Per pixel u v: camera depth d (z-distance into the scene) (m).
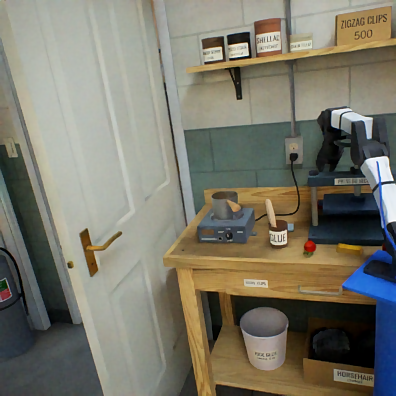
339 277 1.227
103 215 1.262
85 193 1.180
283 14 1.489
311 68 1.529
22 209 2.314
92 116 1.210
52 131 1.027
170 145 1.801
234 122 1.708
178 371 1.856
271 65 1.571
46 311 2.512
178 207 1.886
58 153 1.049
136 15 1.503
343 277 1.222
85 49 1.180
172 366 1.786
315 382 1.574
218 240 1.431
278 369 1.681
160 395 1.655
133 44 1.476
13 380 2.119
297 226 1.484
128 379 1.394
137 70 1.505
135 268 1.479
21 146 2.118
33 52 0.964
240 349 1.828
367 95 1.502
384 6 1.379
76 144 1.136
